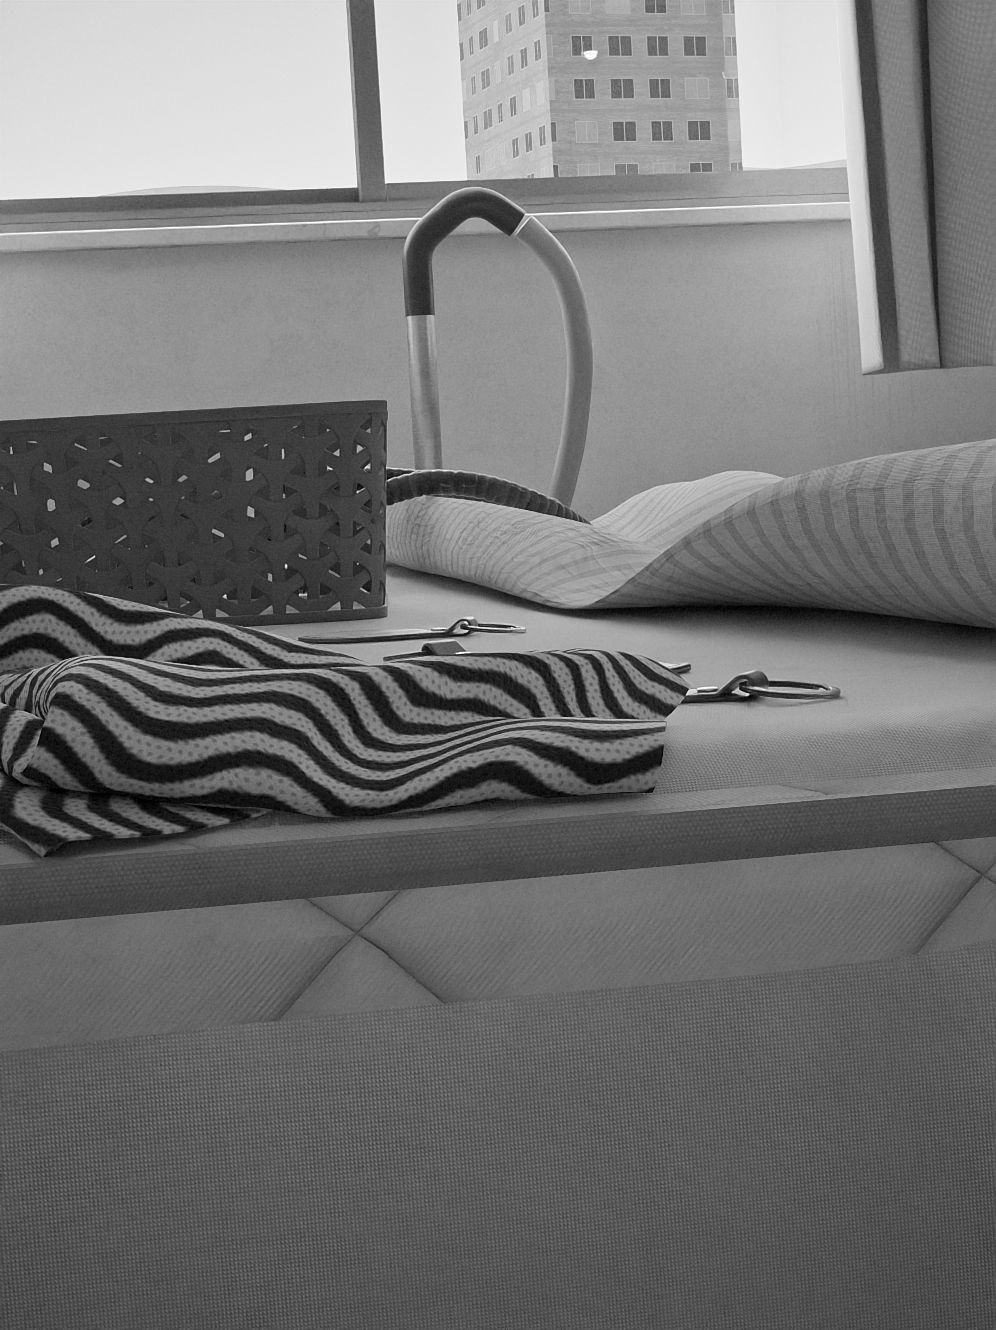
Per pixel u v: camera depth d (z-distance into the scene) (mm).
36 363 3229
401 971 519
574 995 527
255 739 530
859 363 3447
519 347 3352
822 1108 534
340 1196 514
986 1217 541
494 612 1267
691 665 857
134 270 3246
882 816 540
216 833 529
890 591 895
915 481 836
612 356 3378
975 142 3230
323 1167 514
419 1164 518
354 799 529
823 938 537
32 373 3229
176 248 3254
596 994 528
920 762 562
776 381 3425
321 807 528
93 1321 505
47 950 506
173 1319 508
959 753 566
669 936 530
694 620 1106
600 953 528
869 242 3186
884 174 3256
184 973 510
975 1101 540
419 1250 518
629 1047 527
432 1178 518
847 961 539
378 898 520
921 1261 539
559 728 546
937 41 3244
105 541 1255
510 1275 522
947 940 543
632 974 529
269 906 516
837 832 537
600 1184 525
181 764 523
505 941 523
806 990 536
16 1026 504
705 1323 531
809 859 538
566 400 3091
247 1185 511
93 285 3237
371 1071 517
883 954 540
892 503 853
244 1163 510
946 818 542
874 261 3181
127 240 3207
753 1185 531
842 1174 535
